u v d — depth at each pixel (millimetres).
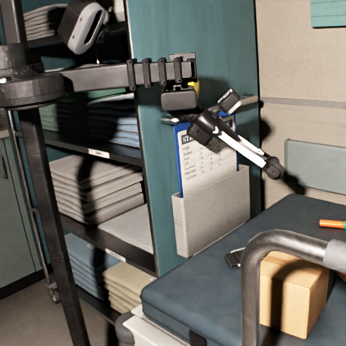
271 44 1279
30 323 1823
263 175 1469
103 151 1178
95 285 1622
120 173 1588
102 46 1841
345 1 1023
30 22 1470
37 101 639
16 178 1920
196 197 937
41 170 857
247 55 1238
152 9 936
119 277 1477
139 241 1356
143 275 1475
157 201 1067
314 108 1239
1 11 745
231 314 700
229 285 785
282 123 1343
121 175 1593
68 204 1590
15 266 1992
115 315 1544
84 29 802
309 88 1232
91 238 1425
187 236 939
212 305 730
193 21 1042
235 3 1153
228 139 838
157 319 786
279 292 618
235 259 860
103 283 1618
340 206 1072
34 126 825
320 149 1242
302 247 395
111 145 1231
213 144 984
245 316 486
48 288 1961
